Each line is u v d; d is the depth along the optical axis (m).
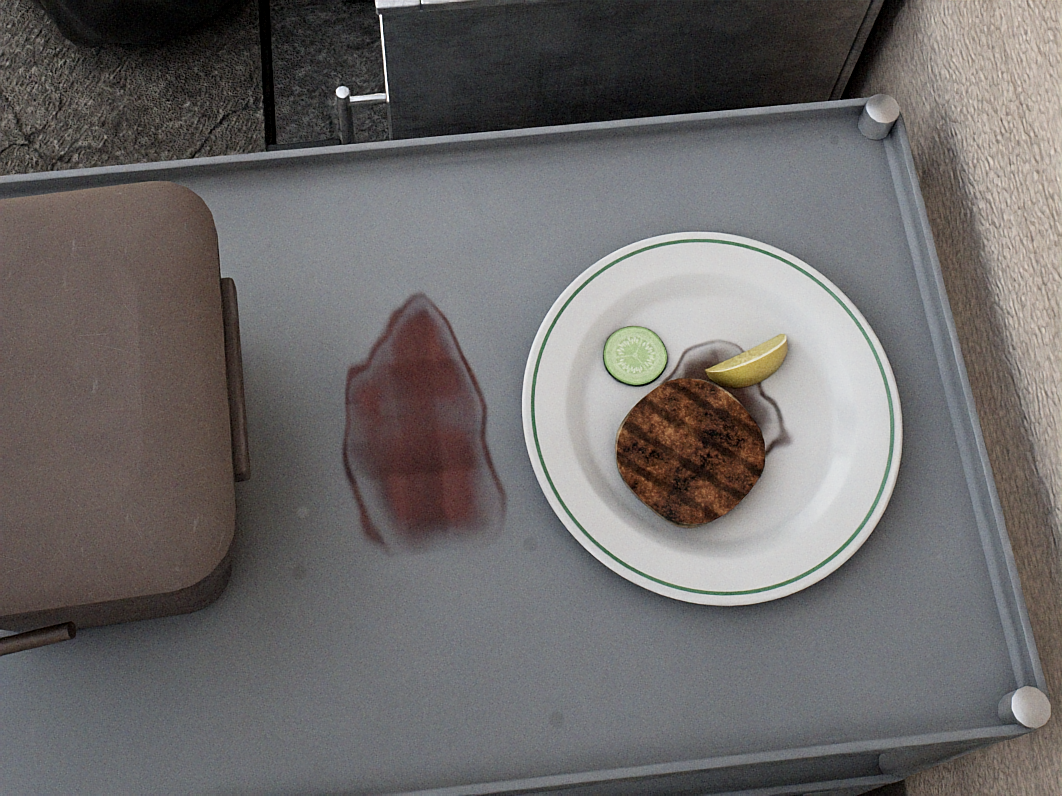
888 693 1.079
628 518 1.117
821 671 1.085
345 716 1.071
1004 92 1.154
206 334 0.973
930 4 1.293
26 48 2.266
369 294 1.208
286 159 1.240
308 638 1.094
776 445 1.146
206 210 1.016
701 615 1.102
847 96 1.547
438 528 1.128
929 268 1.205
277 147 2.025
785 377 1.170
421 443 1.155
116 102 2.227
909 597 1.108
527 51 1.352
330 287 1.210
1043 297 1.116
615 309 1.187
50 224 1.002
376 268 1.218
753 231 1.233
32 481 0.926
